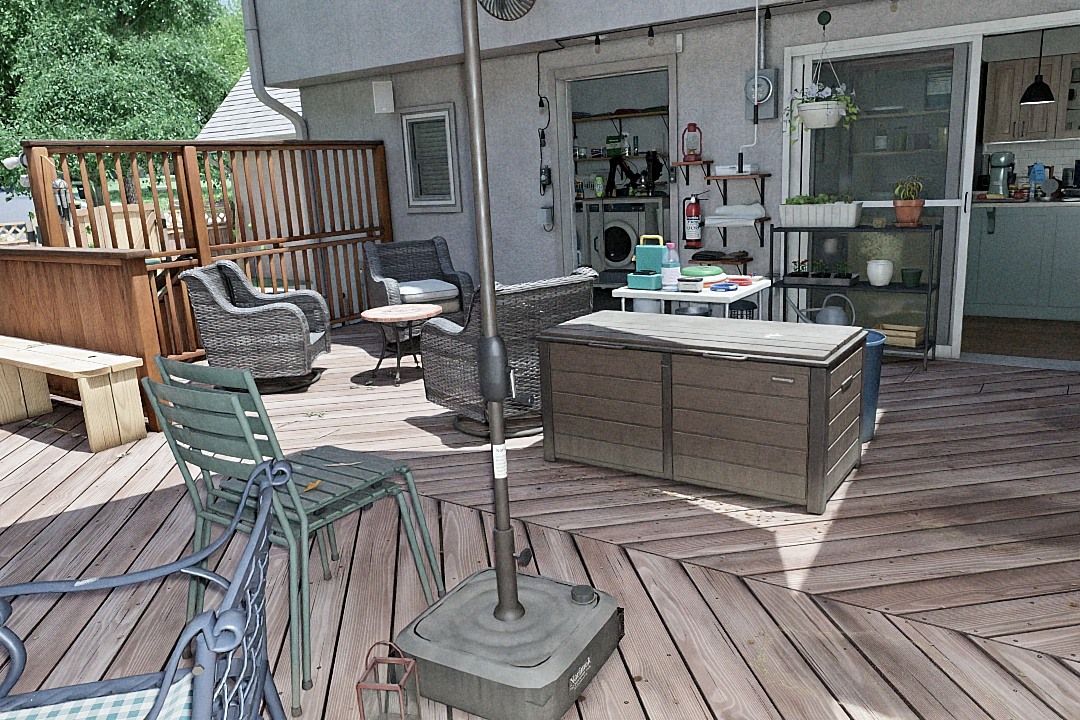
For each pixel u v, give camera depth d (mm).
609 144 9145
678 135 5883
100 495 3575
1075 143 7790
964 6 4708
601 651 2135
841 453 3178
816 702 1985
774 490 3097
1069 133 7537
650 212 8489
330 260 8338
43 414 4944
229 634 990
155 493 3566
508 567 2120
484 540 3185
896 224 4928
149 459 4041
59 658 2336
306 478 2281
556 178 6538
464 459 3796
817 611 2381
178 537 3104
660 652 2220
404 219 7618
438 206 7329
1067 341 5480
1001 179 6401
